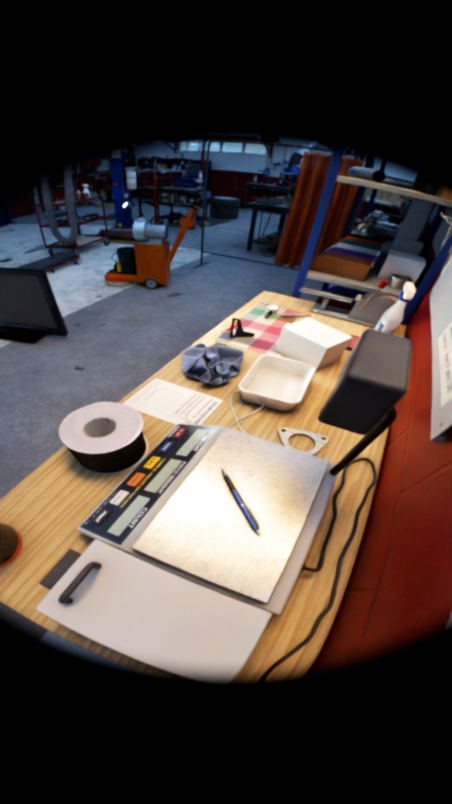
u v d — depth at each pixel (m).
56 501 0.538
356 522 0.551
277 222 6.902
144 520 0.452
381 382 0.280
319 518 0.478
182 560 0.398
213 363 0.840
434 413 0.489
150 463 0.563
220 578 0.384
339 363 0.950
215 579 0.382
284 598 0.382
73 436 0.538
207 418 0.727
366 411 0.312
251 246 4.549
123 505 0.491
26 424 1.700
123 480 0.548
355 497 0.598
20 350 2.226
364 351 0.316
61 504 0.535
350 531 0.543
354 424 0.335
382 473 0.640
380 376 0.285
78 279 3.320
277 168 7.328
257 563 0.403
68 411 1.804
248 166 7.548
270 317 1.144
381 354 0.315
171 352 2.347
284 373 0.879
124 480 0.546
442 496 0.372
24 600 0.403
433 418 0.483
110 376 2.076
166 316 2.772
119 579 0.351
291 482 0.506
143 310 2.830
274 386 0.833
